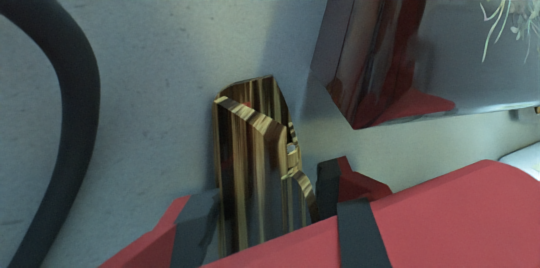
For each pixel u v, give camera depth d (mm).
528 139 308
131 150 80
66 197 67
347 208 64
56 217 67
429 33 71
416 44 69
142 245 60
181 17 87
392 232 57
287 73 112
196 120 91
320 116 123
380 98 65
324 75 96
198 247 70
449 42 78
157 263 63
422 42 70
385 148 152
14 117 66
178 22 87
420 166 174
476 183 77
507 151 269
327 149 126
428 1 71
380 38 68
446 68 77
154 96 83
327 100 126
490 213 64
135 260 57
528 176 82
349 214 61
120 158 78
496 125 250
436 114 79
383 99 65
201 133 92
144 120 82
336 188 92
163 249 64
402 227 59
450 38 78
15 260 63
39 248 65
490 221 62
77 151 66
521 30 114
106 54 76
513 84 110
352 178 90
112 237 78
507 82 106
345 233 53
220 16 95
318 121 123
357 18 83
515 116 280
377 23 70
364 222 57
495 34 98
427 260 51
